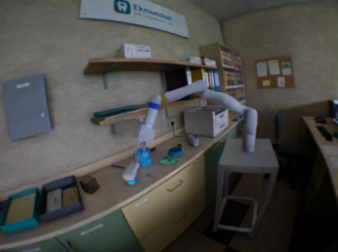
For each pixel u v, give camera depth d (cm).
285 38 160.5
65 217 40.7
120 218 56.1
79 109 82.7
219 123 133.0
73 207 44.9
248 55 227.6
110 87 98.9
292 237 52.3
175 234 89.7
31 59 53.8
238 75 226.7
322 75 124.0
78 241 37.6
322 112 136.0
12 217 23.3
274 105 212.0
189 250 81.3
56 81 69.4
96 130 92.1
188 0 168.3
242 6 179.1
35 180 56.1
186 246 86.3
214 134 125.8
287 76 179.1
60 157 72.0
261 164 68.0
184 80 121.6
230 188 157.3
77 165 80.6
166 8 133.3
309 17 106.1
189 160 93.5
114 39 97.0
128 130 111.6
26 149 54.2
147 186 69.1
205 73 141.4
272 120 220.1
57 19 60.8
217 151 129.0
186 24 160.4
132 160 103.6
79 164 81.8
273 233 68.7
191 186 99.7
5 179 38.1
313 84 142.6
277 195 113.3
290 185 117.5
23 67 50.4
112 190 66.2
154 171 84.4
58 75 69.9
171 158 92.6
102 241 46.7
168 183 80.8
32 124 52.9
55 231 30.6
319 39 107.9
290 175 124.0
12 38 38.9
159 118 135.4
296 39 144.5
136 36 111.6
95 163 89.2
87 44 81.9
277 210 92.7
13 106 43.2
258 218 69.9
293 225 63.8
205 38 199.4
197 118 136.2
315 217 50.2
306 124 136.2
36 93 54.2
